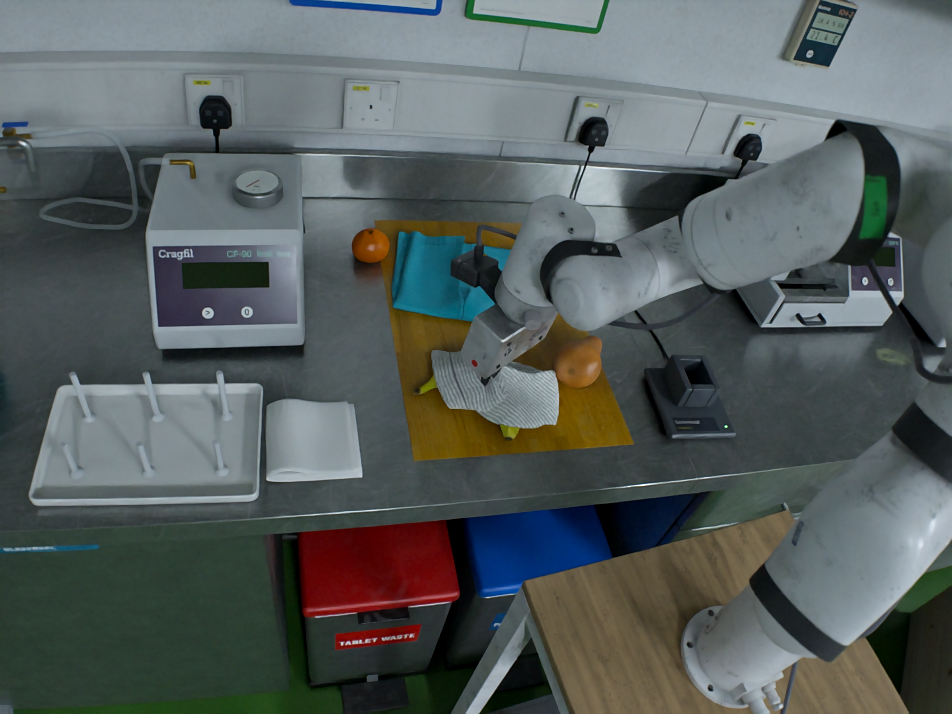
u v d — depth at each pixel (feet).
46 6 2.829
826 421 3.385
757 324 3.829
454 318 3.360
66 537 2.322
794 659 2.144
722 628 2.338
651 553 2.809
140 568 2.749
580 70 3.716
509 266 2.406
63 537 2.319
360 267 3.533
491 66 3.596
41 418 2.566
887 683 2.548
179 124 3.302
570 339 3.443
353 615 3.797
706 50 3.757
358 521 2.631
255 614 3.308
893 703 2.489
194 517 2.423
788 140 4.182
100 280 3.137
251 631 3.465
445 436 2.888
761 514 3.695
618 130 3.893
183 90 3.175
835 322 3.889
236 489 2.526
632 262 2.175
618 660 2.463
